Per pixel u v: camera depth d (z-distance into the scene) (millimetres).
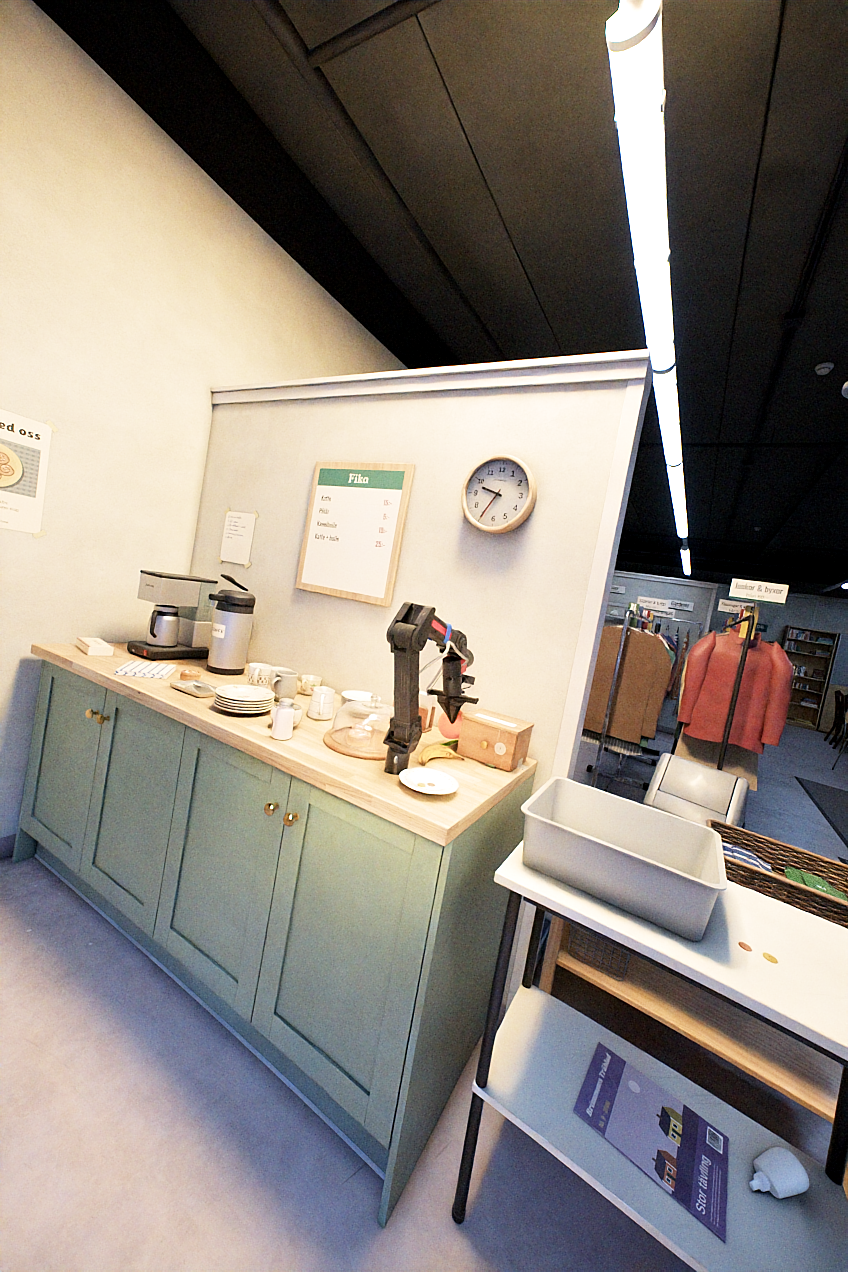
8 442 1726
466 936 1205
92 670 1636
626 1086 1137
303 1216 1055
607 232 2575
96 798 1670
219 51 2071
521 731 1366
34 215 1698
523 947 1517
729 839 1720
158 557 2253
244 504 2218
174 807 1461
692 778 2021
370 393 1866
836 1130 1047
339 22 1880
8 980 1459
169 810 1472
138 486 2119
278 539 2103
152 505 2186
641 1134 1044
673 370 2505
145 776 1551
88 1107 1182
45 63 1672
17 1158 1080
